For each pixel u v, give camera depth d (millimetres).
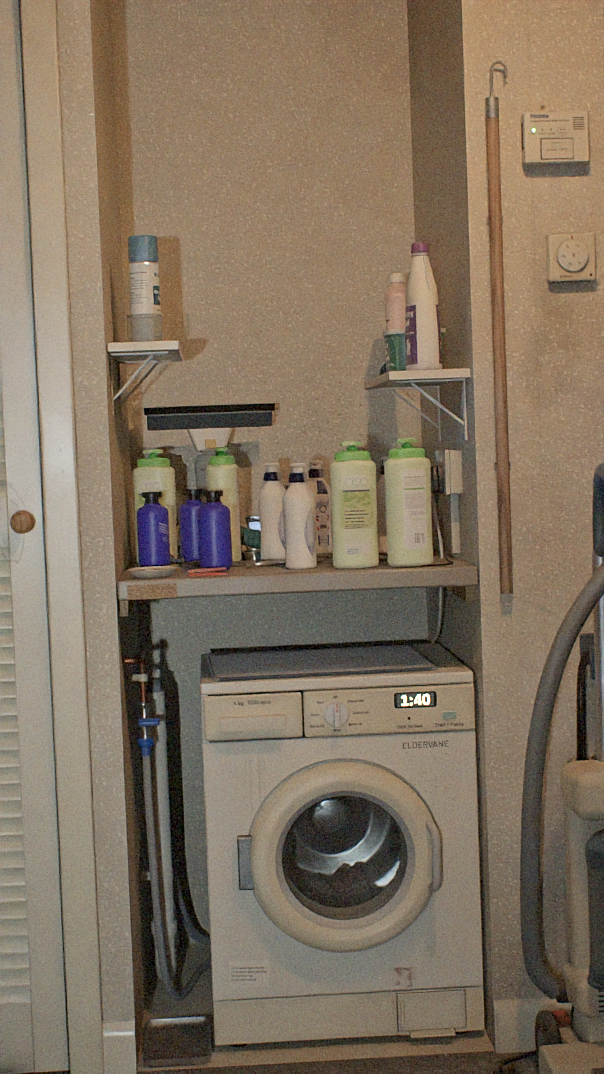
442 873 3026
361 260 3640
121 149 3596
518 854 2971
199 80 3598
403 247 3644
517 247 2908
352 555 2974
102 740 2915
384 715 2997
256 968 3015
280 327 3638
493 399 2921
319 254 3634
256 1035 3025
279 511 3226
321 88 3614
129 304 3616
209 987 3398
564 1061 2712
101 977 2939
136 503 3305
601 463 2767
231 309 3630
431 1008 3038
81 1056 2919
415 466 2953
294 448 3655
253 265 3627
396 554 2961
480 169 2897
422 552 2967
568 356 2925
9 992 2936
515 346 2918
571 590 2949
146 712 3156
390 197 3636
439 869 2944
